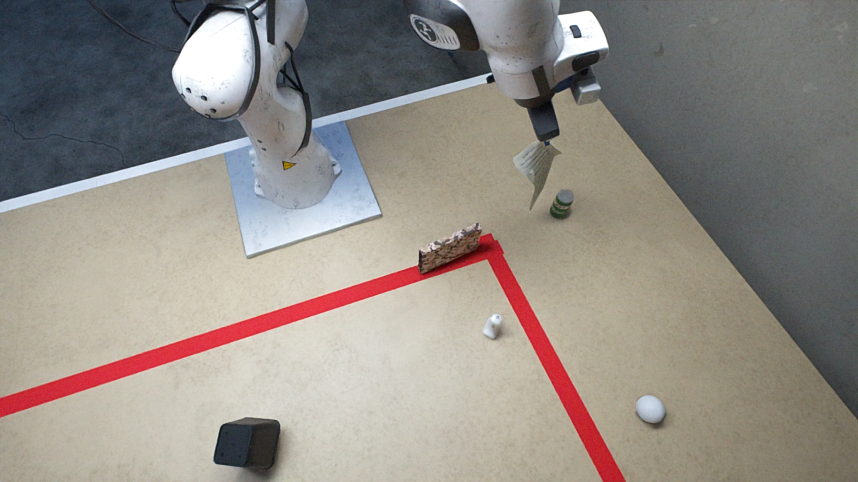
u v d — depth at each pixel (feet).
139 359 2.476
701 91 3.454
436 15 1.499
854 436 2.326
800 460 2.267
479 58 6.894
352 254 2.815
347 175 3.064
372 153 3.222
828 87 2.648
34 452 2.242
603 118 3.420
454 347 2.531
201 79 1.793
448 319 2.612
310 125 2.549
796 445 2.301
